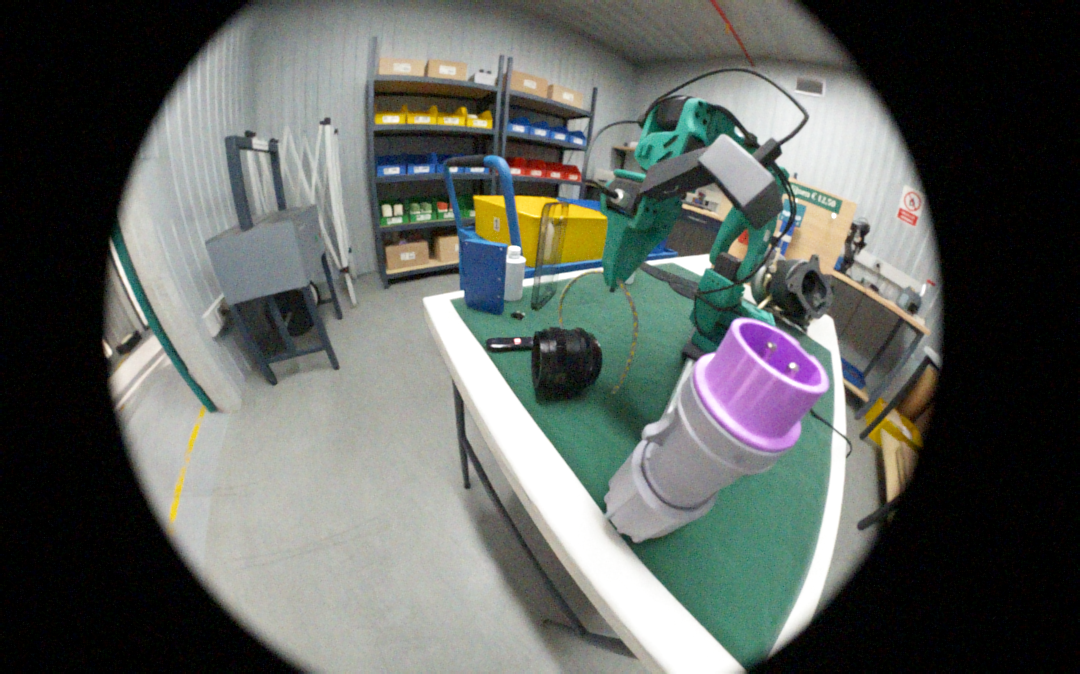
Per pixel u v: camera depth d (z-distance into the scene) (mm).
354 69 1237
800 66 904
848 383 1049
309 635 247
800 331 436
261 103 977
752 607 73
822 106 932
